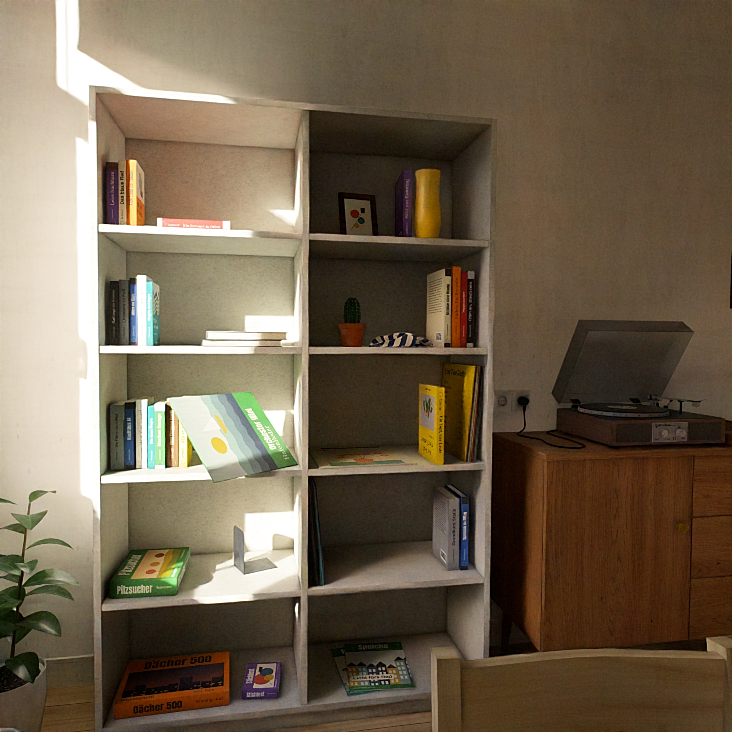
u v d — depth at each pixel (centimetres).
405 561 197.5
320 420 209.1
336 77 207.5
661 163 232.9
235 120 177.3
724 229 239.4
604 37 226.2
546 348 226.6
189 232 164.2
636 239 232.1
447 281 185.1
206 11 198.4
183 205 197.5
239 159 200.4
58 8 189.8
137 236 167.1
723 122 237.4
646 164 231.7
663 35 230.9
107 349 161.3
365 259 209.9
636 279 232.8
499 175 220.3
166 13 196.0
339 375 209.8
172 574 172.1
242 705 175.3
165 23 196.1
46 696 174.6
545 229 224.7
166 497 200.2
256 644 207.9
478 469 183.2
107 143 170.2
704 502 191.9
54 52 190.1
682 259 236.3
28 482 193.6
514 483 203.2
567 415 212.9
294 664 197.8
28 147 189.7
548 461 180.8
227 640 205.9
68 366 194.6
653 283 234.3
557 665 66.1
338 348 173.4
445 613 220.9
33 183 190.4
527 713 65.6
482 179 186.3
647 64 230.1
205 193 198.7
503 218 221.3
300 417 176.7
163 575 171.4
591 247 228.6
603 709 66.9
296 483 193.8
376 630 216.1
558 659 66.1
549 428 228.2
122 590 167.2
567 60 223.7
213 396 180.6
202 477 167.5
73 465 196.0
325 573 186.8
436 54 214.0
